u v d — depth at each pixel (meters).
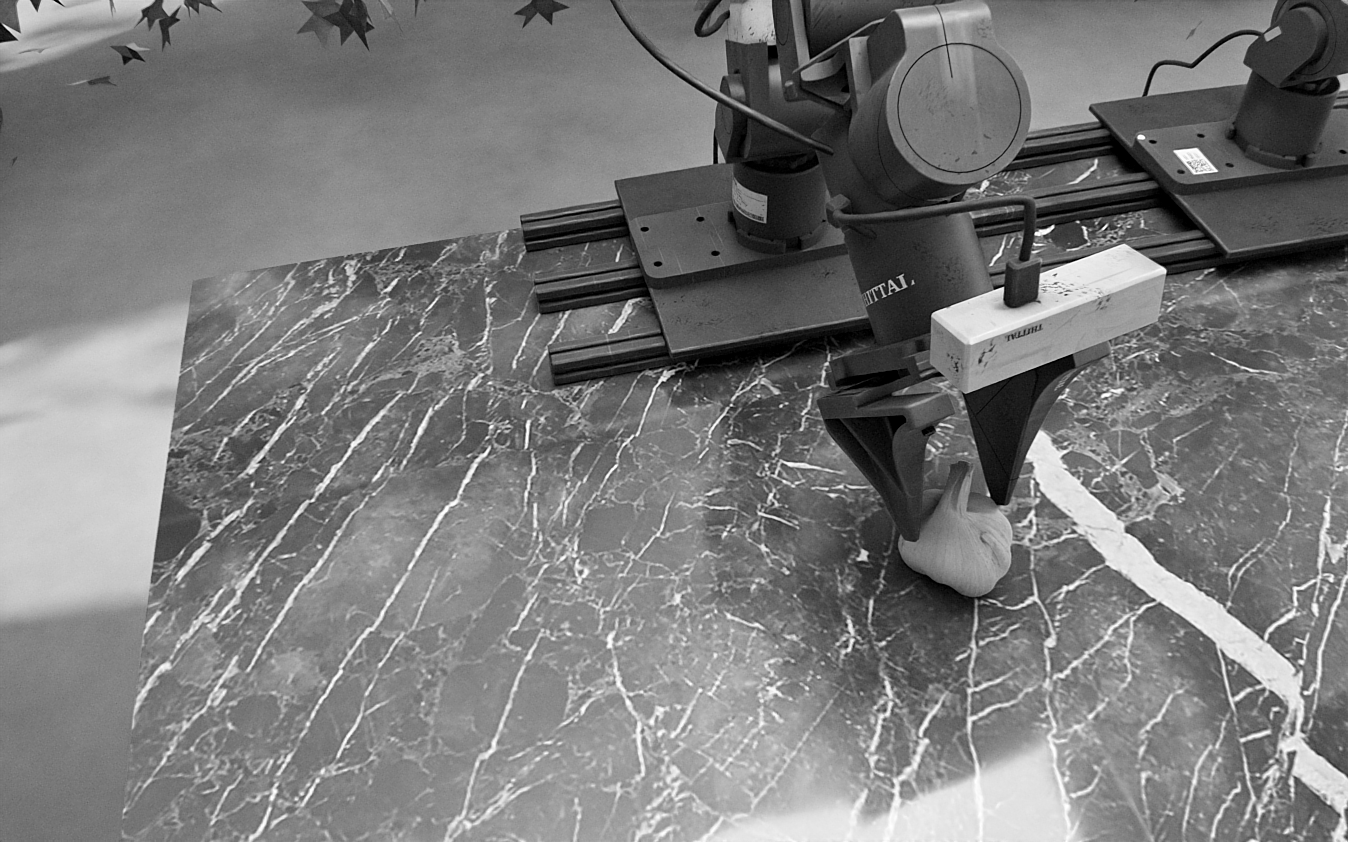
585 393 0.676
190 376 0.703
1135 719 0.508
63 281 2.128
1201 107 0.826
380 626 0.563
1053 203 0.758
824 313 0.678
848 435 0.538
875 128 0.411
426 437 0.656
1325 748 0.491
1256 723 0.502
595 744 0.511
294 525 0.613
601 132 2.414
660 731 0.514
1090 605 0.552
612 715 0.521
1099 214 0.774
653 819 0.485
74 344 1.992
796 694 0.525
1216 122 0.792
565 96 2.529
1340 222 0.721
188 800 0.501
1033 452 0.625
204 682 0.545
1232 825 0.469
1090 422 0.640
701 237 0.722
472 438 0.653
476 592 0.575
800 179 0.670
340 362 0.706
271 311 0.745
